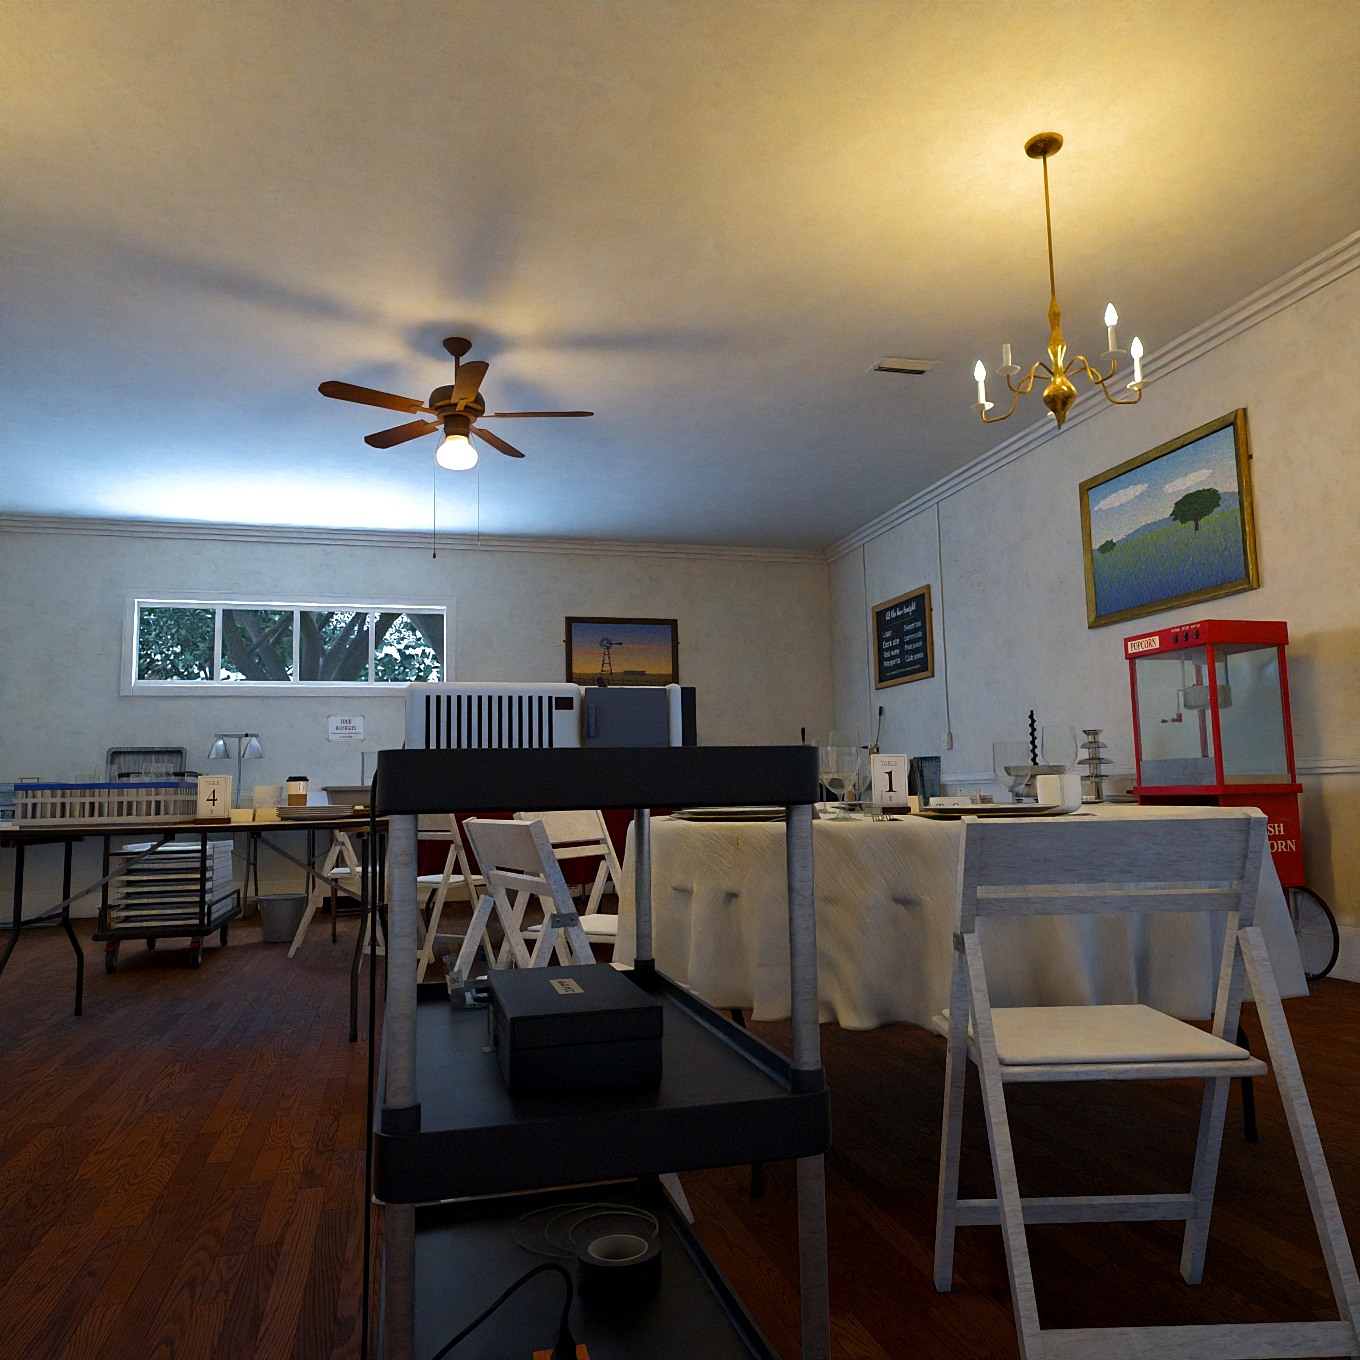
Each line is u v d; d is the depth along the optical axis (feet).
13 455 21.608
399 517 26.969
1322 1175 4.542
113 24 9.756
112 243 13.551
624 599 30.117
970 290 15.325
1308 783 14.885
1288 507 15.260
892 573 27.693
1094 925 6.388
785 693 31.060
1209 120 11.511
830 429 21.089
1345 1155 7.578
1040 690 21.191
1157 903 5.090
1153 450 17.864
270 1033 12.339
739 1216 6.716
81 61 10.231
